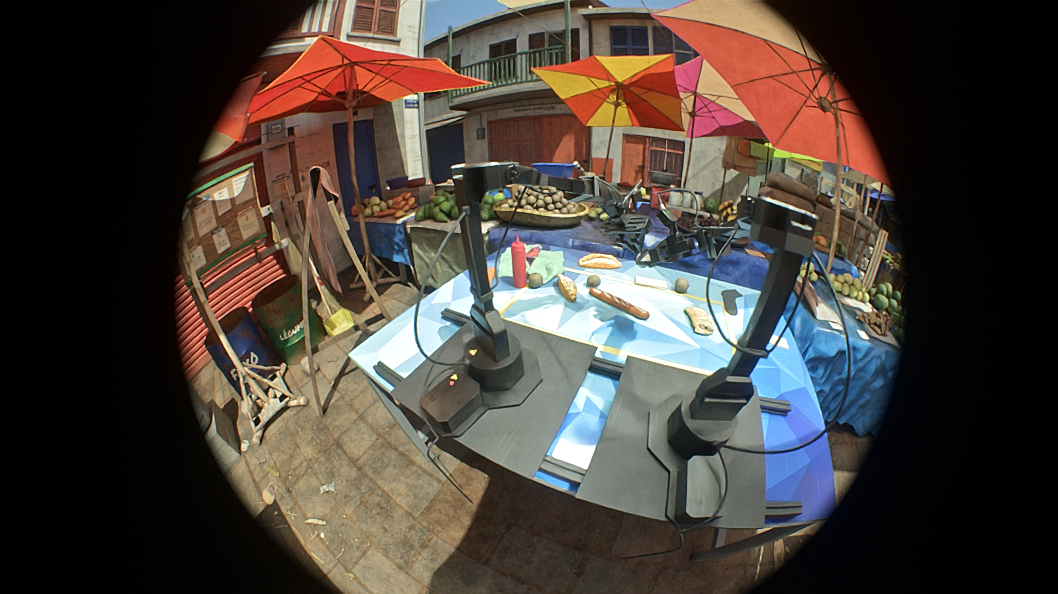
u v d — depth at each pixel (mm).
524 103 5469
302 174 2054
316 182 807
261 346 1183
